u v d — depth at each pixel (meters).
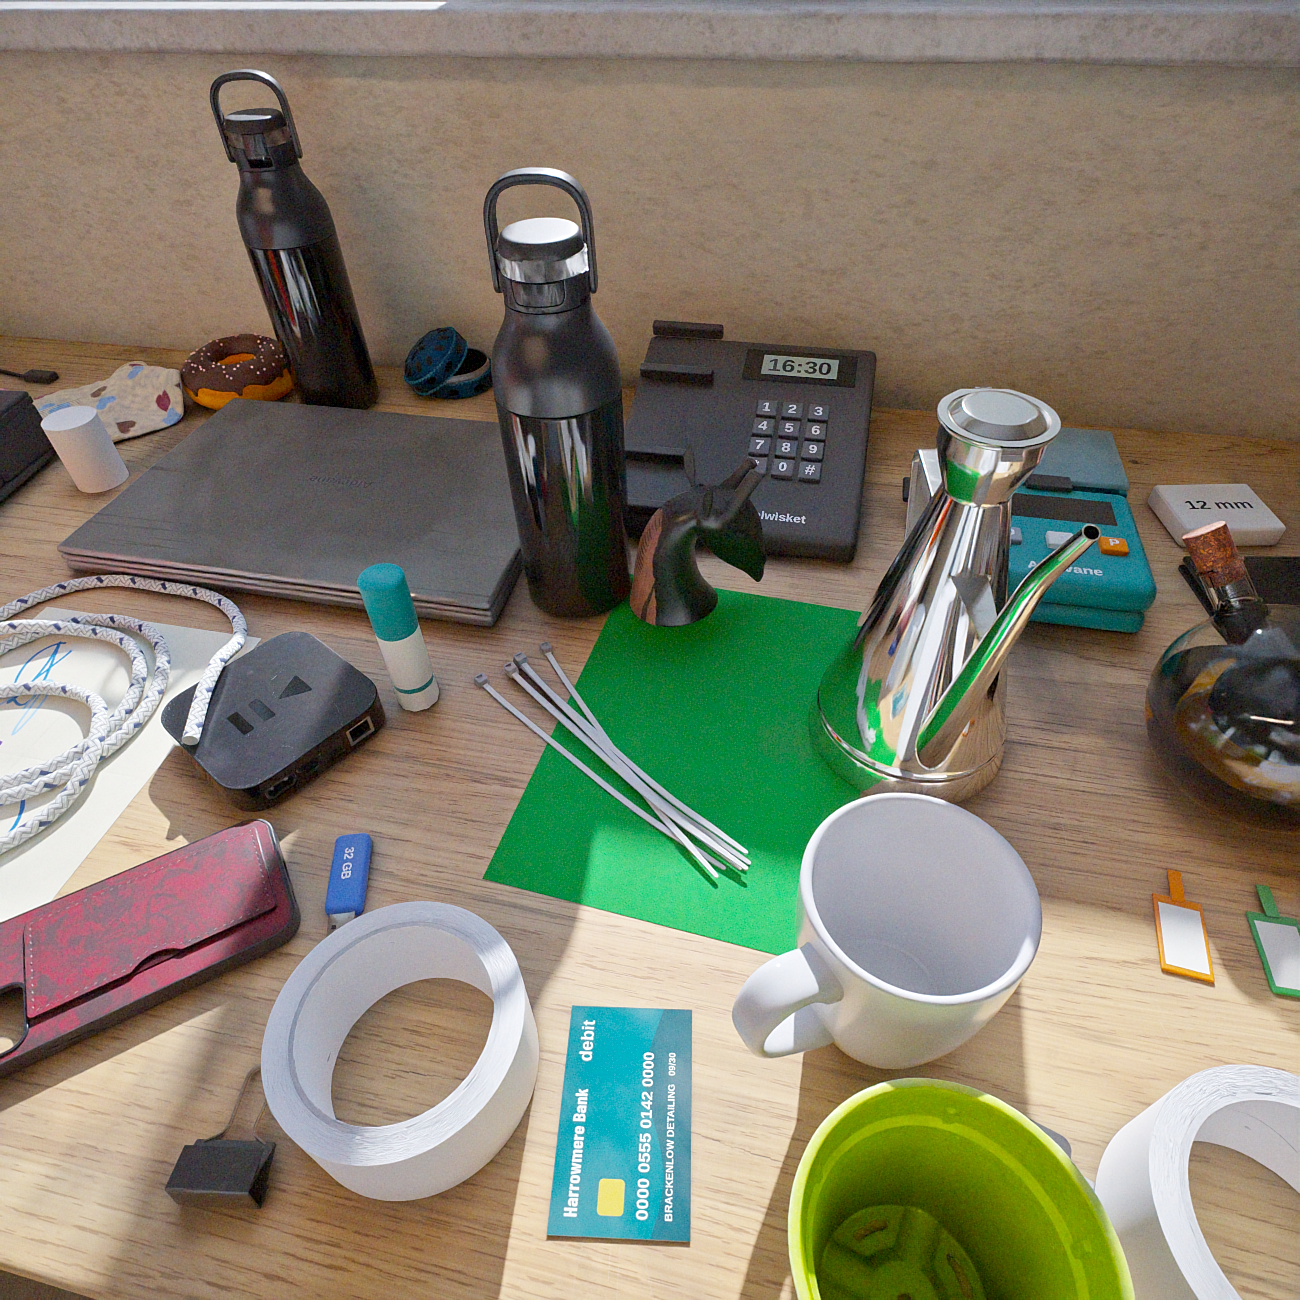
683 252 0.722
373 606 0.444
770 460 0.625
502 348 0.446
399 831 0.442
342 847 0.426
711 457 0.632
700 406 0.659
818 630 0.546
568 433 0.460
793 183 0.667
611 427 0.474
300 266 0.669
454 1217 0.317
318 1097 0.328
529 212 0.728
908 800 0.326
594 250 0.425
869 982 0.276
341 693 0.484
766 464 0.619
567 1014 0.371
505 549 0.578
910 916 0.370
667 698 0.506
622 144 0.675
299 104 0.708
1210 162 0.599
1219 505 0.606
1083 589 0.513
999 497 0.352
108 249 0.844
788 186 0.669
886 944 0.382
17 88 0.751
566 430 0.458
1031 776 0.458
